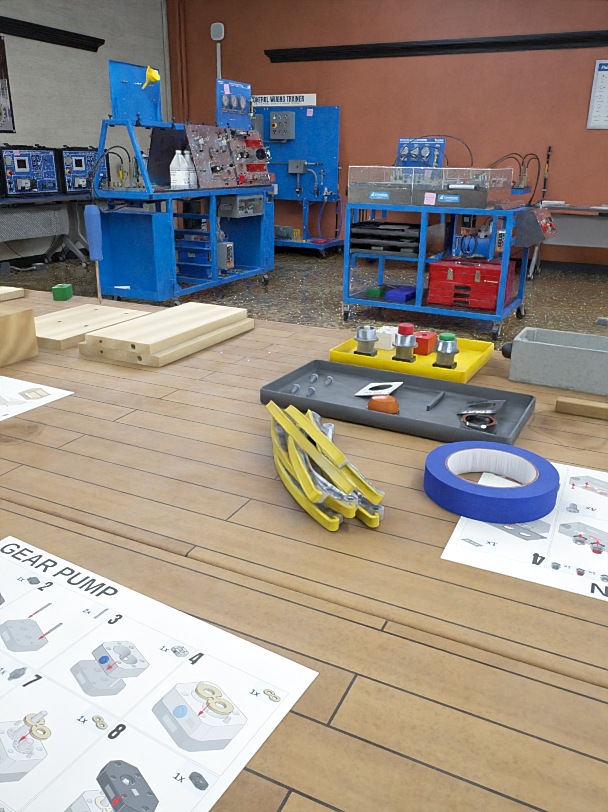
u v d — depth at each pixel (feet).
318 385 2.837
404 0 24.703
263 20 27.238
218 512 1.832
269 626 1.391
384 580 1.549
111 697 1.200
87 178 24.524
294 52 26.806
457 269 15.544
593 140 23.420
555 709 1.192
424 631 1.394
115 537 1.705
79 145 25.540
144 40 27.777
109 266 17.558
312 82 27.136
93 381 2.872
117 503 1.871
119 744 1.104
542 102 23.751
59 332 3.443
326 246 26.872
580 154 23.728
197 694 1.209
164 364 3.105
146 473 2.050
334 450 1.723
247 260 21.471
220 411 2.558
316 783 1.043
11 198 21.916
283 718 1.163
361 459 2.169
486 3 23.572
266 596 1.485
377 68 25.860
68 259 25.877
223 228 21.497
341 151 27.484
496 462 2.066
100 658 1.292
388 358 3.238
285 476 1.971
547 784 1.048
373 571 1.582
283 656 1.308
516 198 25.100
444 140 24.066
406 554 1.652
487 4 23.568
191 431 2.368
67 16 24.050
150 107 16.861
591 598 1.497
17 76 22.591
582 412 2.558
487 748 1.110
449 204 14.960
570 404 2.569
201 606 1.449
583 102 23.202
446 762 1.083
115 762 1.072
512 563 1.619
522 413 2.558
